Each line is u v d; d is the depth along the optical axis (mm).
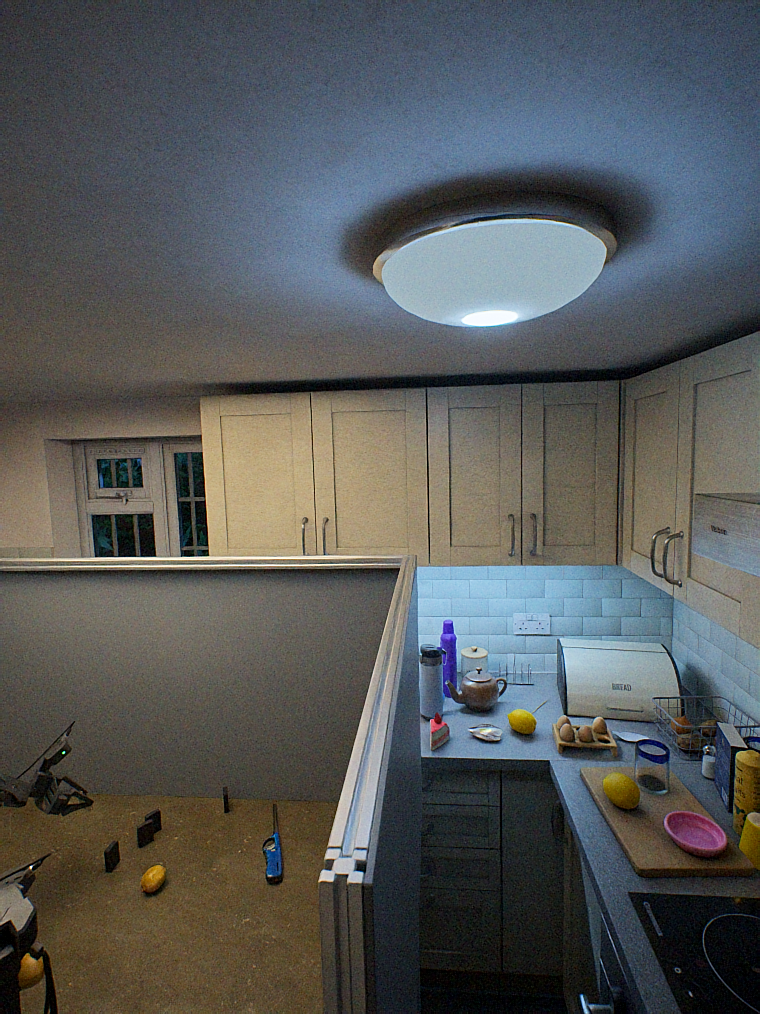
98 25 309
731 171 493
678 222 602
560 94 379
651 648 1893
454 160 462
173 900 1171
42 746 1553
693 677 1915
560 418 1730
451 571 2131
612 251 622
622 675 1786
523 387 1722
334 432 1799
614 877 1111
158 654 1490
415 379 1837
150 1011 937
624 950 950
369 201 533
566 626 2114
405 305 686
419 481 1784
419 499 1790
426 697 1762
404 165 468
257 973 1001
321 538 1834
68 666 1518
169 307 886
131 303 858
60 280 740
